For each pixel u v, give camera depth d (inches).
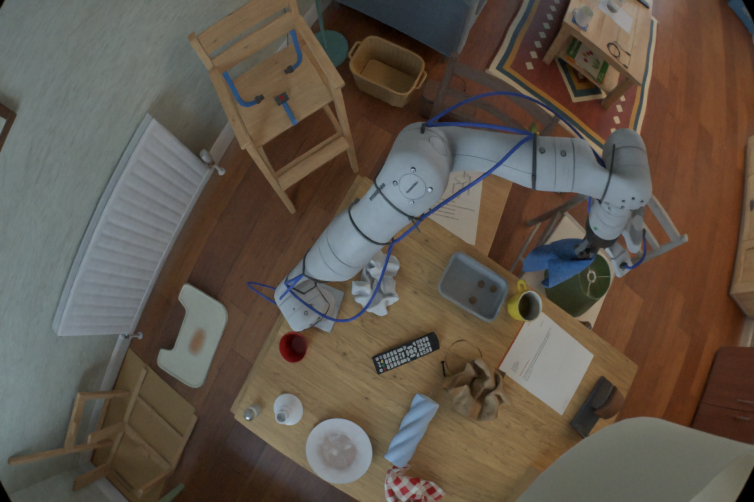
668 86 81.88
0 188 27.45
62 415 53.60
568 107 79.51
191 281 74.46
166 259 75.06
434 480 41.84
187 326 71.69
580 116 79.27
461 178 58.23
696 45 85.06
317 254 27.01
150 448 68.17
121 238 53.34
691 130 80.07
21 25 20.94
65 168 38.15
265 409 43.04
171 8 42.42
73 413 53.70
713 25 87.51
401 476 40.35
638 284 74.28
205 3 48.27
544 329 44.26
